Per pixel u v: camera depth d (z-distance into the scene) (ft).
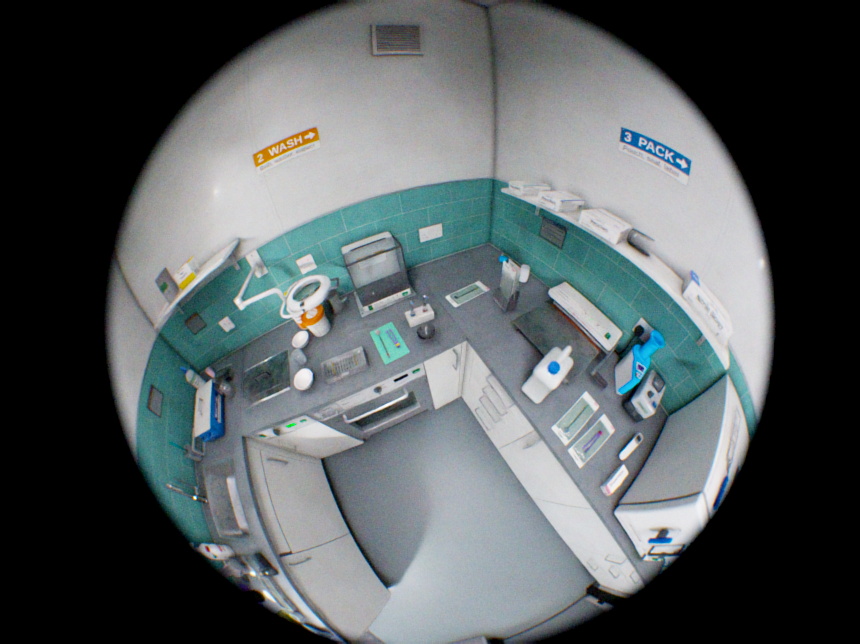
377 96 1.596
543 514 2.981
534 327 2.742
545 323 2.776
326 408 2.523
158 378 0.989
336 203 2.546
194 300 1.790
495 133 2.721
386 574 2.057
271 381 2.461
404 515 3.298
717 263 0.610
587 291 2.761
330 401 2.358
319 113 1.428
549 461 2.068
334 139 1.839
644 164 1.020
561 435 1.884
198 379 2.061
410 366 2.712
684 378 1.320
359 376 2.573
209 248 1.634
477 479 3.857
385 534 2.915
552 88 1.257
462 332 2.971
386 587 1.727
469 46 1.123
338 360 2.618
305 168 1.924
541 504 2.761
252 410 2.128
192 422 1.603
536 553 2.238
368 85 1.396
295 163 1.788
